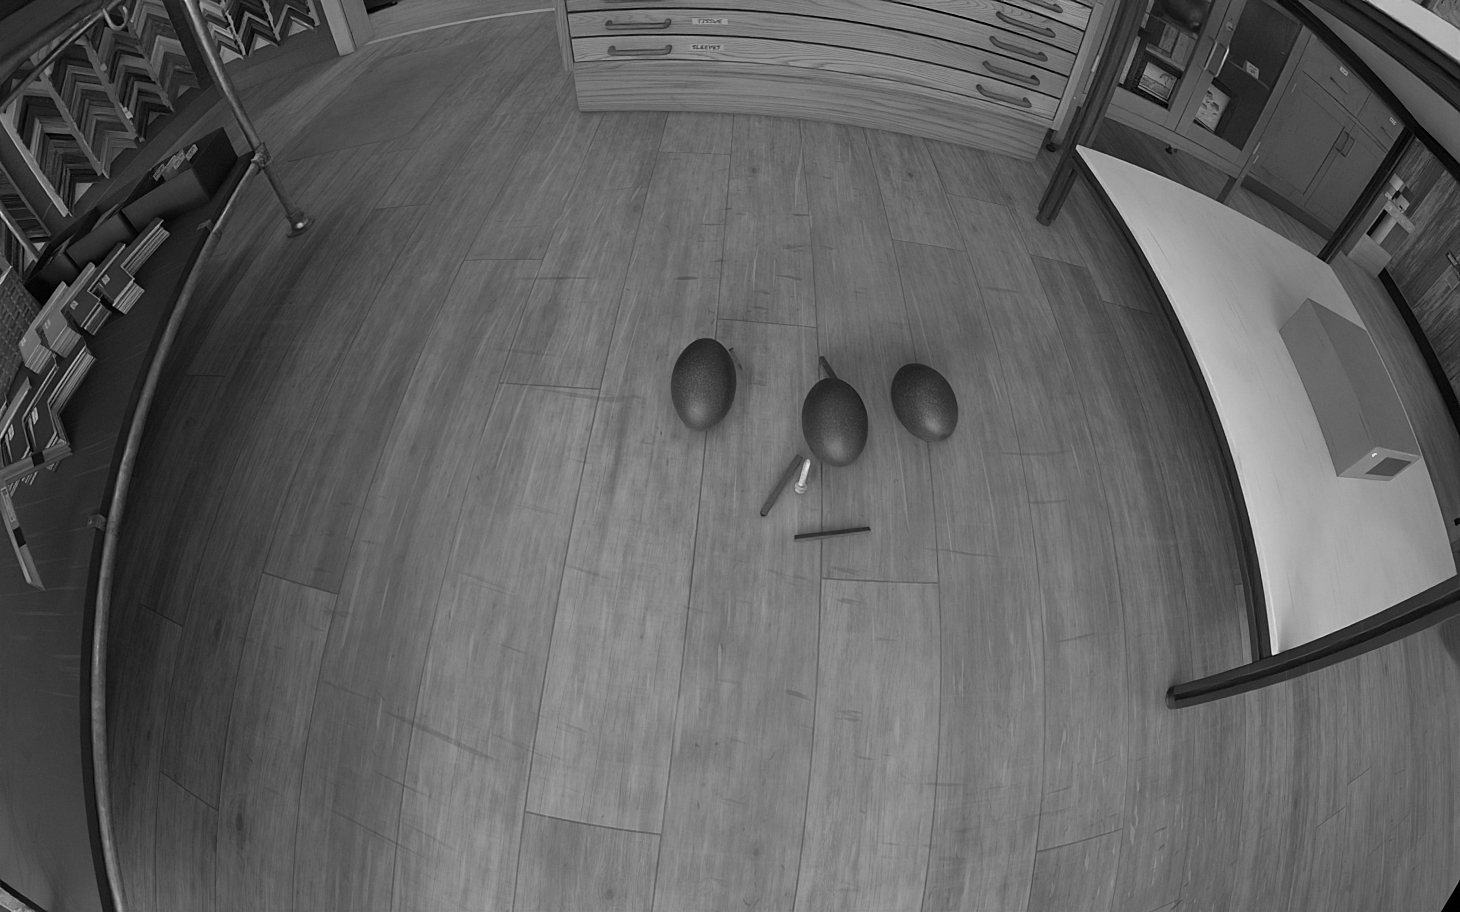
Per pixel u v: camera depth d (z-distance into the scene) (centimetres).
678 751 56.6
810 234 97.0
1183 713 50.8
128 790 45.9
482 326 88.1
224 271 103.9
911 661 60.4
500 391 81.4
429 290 93.3
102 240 69.1
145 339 58.2
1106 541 65.7
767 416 77.9
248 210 117.1
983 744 54.2
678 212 100.7
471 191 108.2
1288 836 32.5
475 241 99.3
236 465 76.5
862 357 82.7
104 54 100.6
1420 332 88.8
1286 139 96.9
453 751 56.3
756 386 80.4
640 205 102.2
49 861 19.2
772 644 62.5
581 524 70.8
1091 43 77.4
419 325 89.1
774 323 86.3
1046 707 55.4
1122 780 48.1
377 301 92.9
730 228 98.0
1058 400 78.0
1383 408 37.1
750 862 49.6
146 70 129.1
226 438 79.3
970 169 110.4
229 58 166.7
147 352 57.0
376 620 64.3
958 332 85.0
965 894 44.4
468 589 66.6
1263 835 35.0
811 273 91.8
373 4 217.7
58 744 28.2
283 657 61.1
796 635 62.9
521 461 75.5
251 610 64.2
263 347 89.5
